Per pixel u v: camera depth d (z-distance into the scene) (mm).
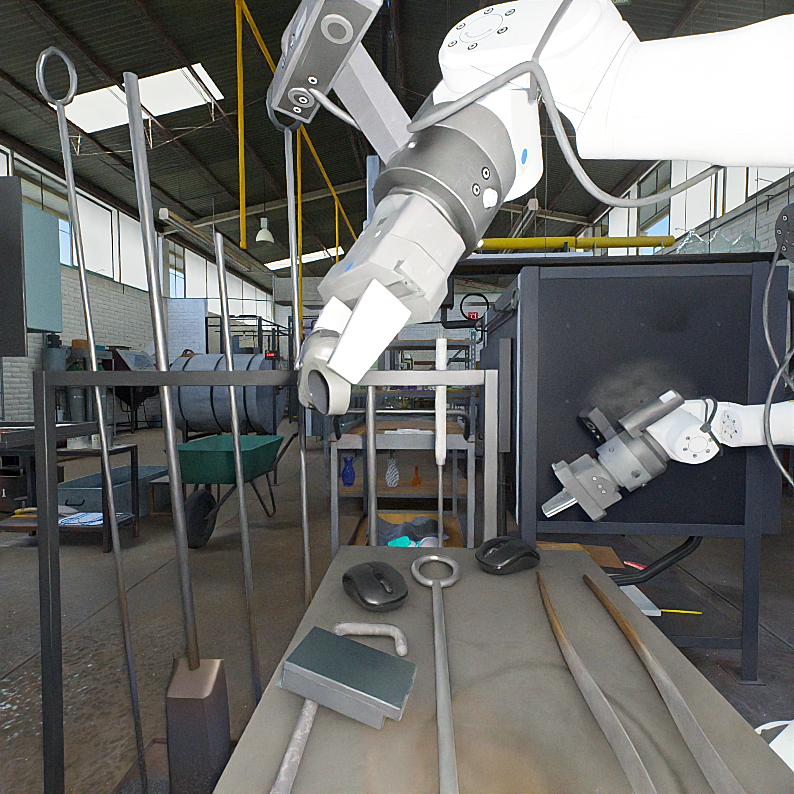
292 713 363
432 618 507
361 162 9491
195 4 5248
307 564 878
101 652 1601
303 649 385
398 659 394
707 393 1417
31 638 1693
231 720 1277
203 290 12541
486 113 299
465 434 1561
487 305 10058
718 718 358
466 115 283
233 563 2377
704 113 245
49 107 6287
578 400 1442
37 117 6446
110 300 8761
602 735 340
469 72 291
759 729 495
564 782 300
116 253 9028
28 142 6910
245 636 1695
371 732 343
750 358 1400
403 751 325
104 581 2171
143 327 9778
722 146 251
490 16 297
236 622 1794
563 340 1438
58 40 5341
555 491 1458
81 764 1136
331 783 300
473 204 281
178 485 882
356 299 315
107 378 822
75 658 1568
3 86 5827
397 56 6207
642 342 1423
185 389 4267
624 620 472
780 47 219
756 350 1398
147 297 9912
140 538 2766
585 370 1437
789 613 1866
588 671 415
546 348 1442
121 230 9177
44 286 910
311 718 346
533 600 549
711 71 237
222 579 2185
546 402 1449
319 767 312
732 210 5345
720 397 1415
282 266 15204
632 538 2749
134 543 2681
